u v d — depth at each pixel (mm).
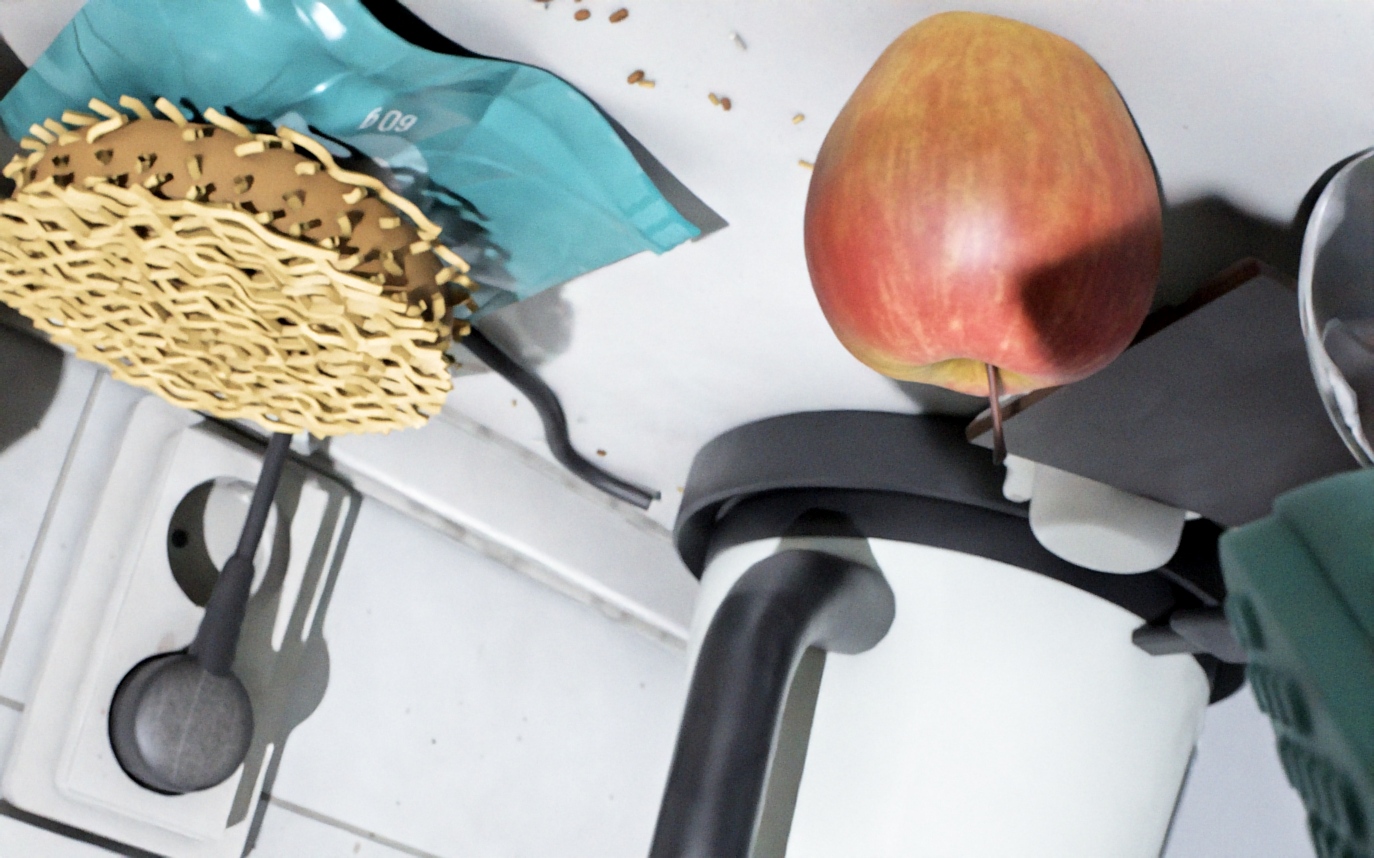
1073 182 231
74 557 437
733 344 404
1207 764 616
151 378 375
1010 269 234
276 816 485
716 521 497
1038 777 411
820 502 432
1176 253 303
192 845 460
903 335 248
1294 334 265
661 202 316
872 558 420
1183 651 411
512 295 366
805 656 425
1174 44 241
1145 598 420
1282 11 224
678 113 306
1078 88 237
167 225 292
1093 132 234
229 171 289
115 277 324
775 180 322
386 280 310
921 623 412
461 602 522
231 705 434
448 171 325
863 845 412
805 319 380
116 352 365
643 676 572
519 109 311
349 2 271
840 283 250
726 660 363
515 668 537
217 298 324
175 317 338
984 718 409
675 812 362
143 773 429
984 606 410
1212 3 228
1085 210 233
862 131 241
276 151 294
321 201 297
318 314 322
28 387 424
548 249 344
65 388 431
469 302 345
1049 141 231
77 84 304
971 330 243
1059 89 235
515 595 535
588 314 409
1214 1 227
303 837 491
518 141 314
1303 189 268
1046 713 410
